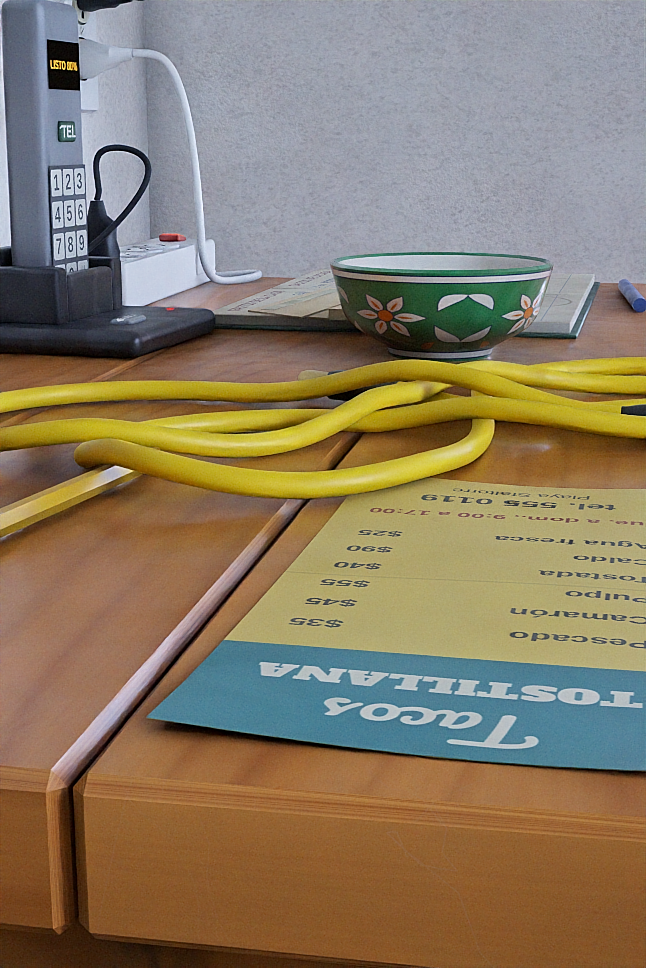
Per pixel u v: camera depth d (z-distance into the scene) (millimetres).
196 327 791
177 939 257
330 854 248
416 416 535
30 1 732
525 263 754
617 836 238
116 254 925
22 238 759
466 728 274
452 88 1183
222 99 1219
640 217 1179
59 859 259
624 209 1179
